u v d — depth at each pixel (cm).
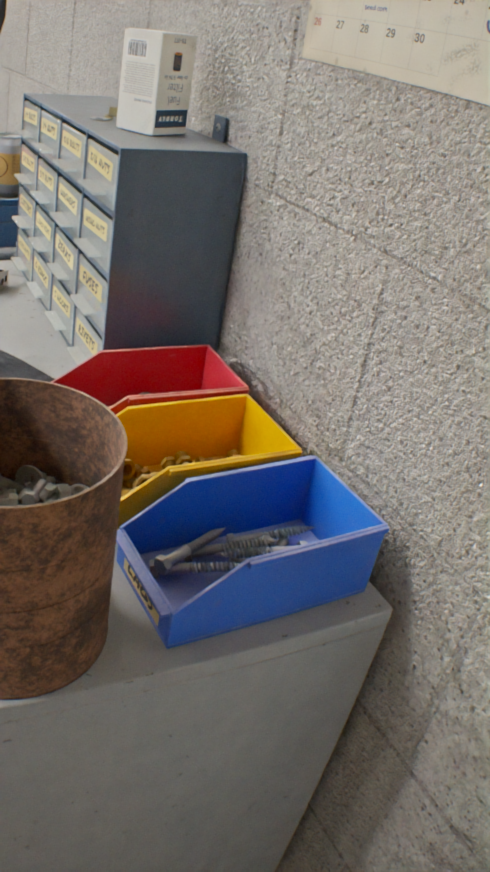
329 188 66.5
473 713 52.4
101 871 63.3
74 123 88.6
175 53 80.0
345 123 63.2
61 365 92.9
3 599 42.7
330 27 63.2
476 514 52.1
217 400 73.4
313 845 75.3
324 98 65.7
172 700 52.8
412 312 57.6
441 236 53.7
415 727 59.1
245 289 82.9
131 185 76.1
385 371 61.3
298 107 69.7
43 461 56.0
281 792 68.0
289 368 75.6
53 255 101.8
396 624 61.5
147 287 82.4
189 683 52.5
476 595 52.5
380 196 59.9
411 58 54.1
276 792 67.6
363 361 64.1
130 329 84.1
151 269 81.5
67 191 92.8
